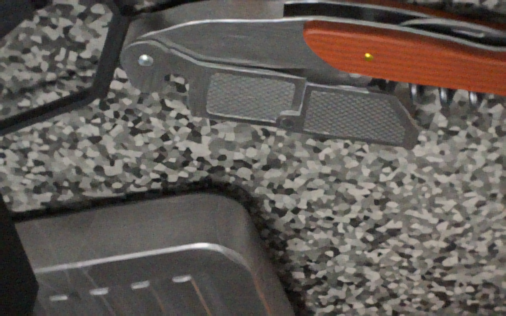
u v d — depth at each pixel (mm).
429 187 399
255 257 399
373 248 419
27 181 404
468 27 345
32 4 316
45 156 396
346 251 421
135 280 396
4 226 73
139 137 389
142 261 390
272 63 352
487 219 408
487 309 438
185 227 389
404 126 362
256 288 397
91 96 357
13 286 73
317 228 414
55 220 406
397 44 341
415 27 345
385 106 357
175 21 346
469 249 418
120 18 338
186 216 392
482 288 430
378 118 361
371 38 340
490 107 375
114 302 403
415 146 368
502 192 399
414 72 348
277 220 412
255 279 395
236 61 352
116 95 378
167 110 381
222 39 347
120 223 398
